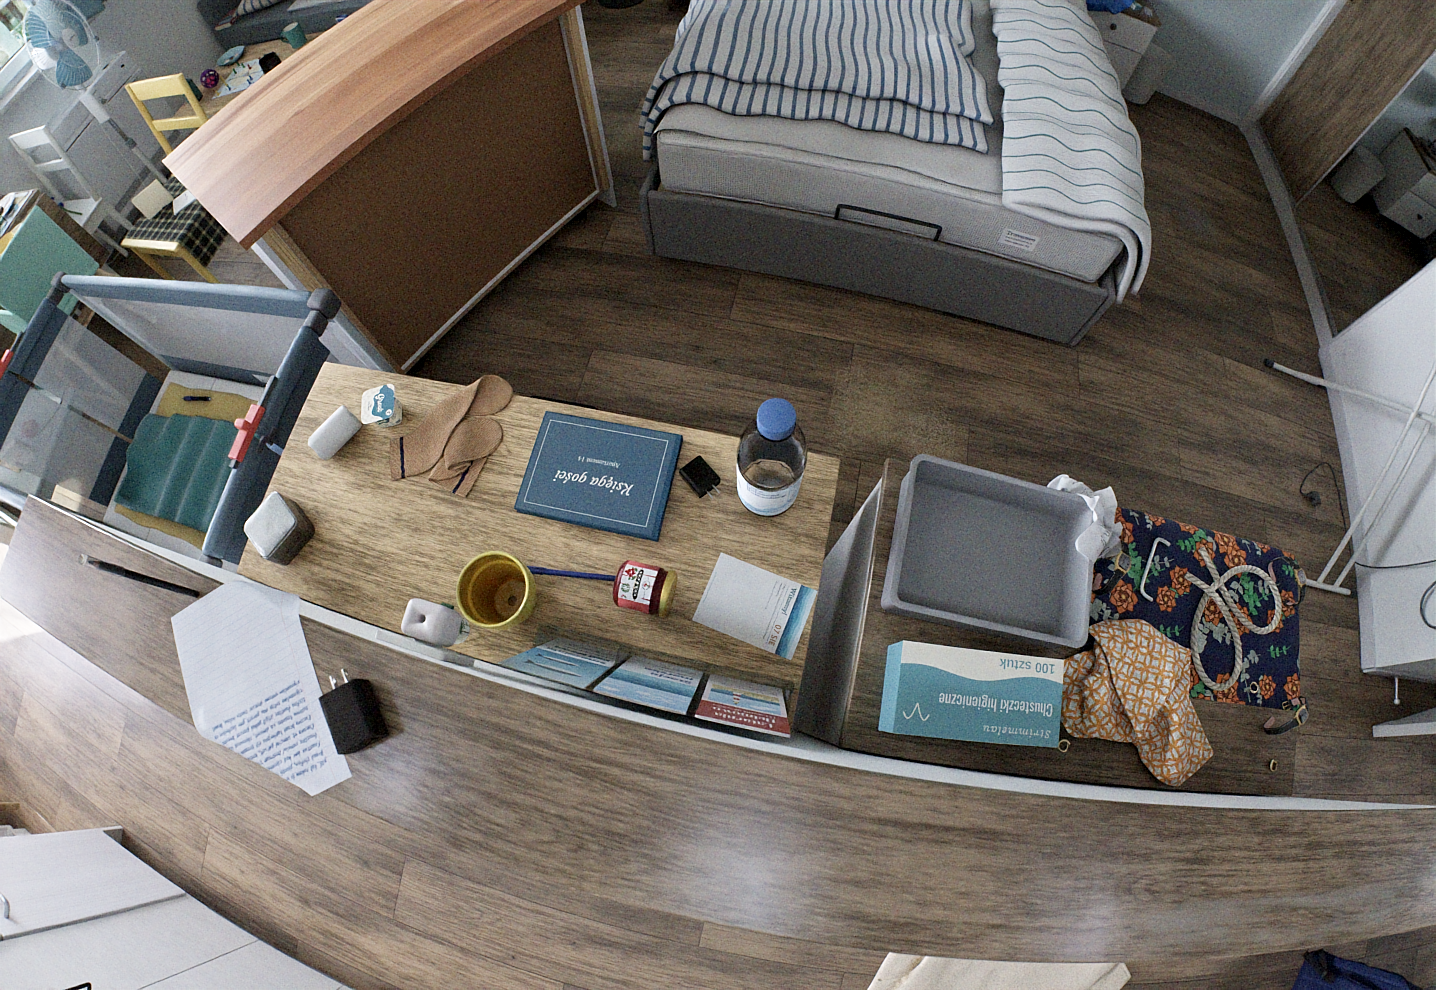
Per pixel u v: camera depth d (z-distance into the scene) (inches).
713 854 15.20
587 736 16.30
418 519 34.52
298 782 15.56
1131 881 14.41
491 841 15.23
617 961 50.35
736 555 33.77
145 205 60.50
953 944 14.13
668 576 31.00
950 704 26.82
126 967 30.71
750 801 15.70
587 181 73.92
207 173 42.26
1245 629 30.09
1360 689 56.62
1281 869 13.99
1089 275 61.42
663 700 24.21
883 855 15.11
